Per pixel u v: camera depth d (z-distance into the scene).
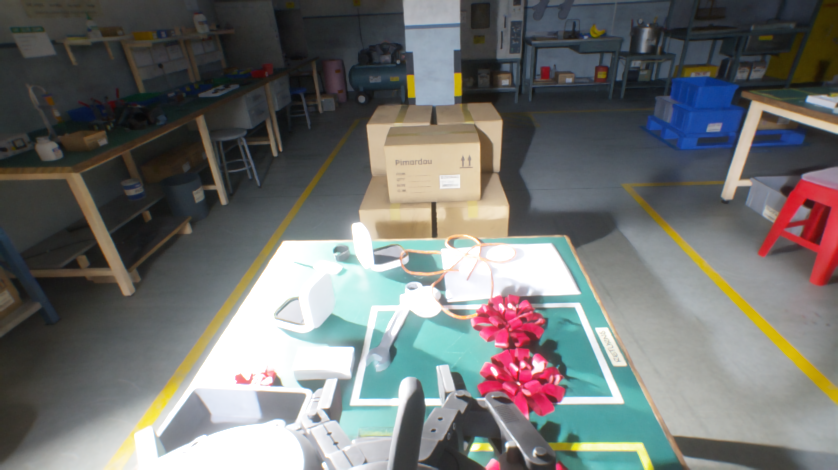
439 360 0.788
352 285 1.010
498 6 5.366
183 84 3.929
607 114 5.262
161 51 3.572
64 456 1.486
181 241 2.818
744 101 4.040
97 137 2.132
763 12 6.012
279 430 0.064
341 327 0.880
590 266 2.358
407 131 2.210
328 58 6.506
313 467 0.053
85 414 1.632
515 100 6.002
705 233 2.620
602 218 2.851
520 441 0.179
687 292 2.120
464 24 5.477
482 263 1.065
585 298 0.929
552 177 3.523
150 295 2.293
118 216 2.757
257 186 3.628
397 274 1.042
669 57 5.737
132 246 2.561
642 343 1.827
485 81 6.019
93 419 1.610
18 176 1.966
